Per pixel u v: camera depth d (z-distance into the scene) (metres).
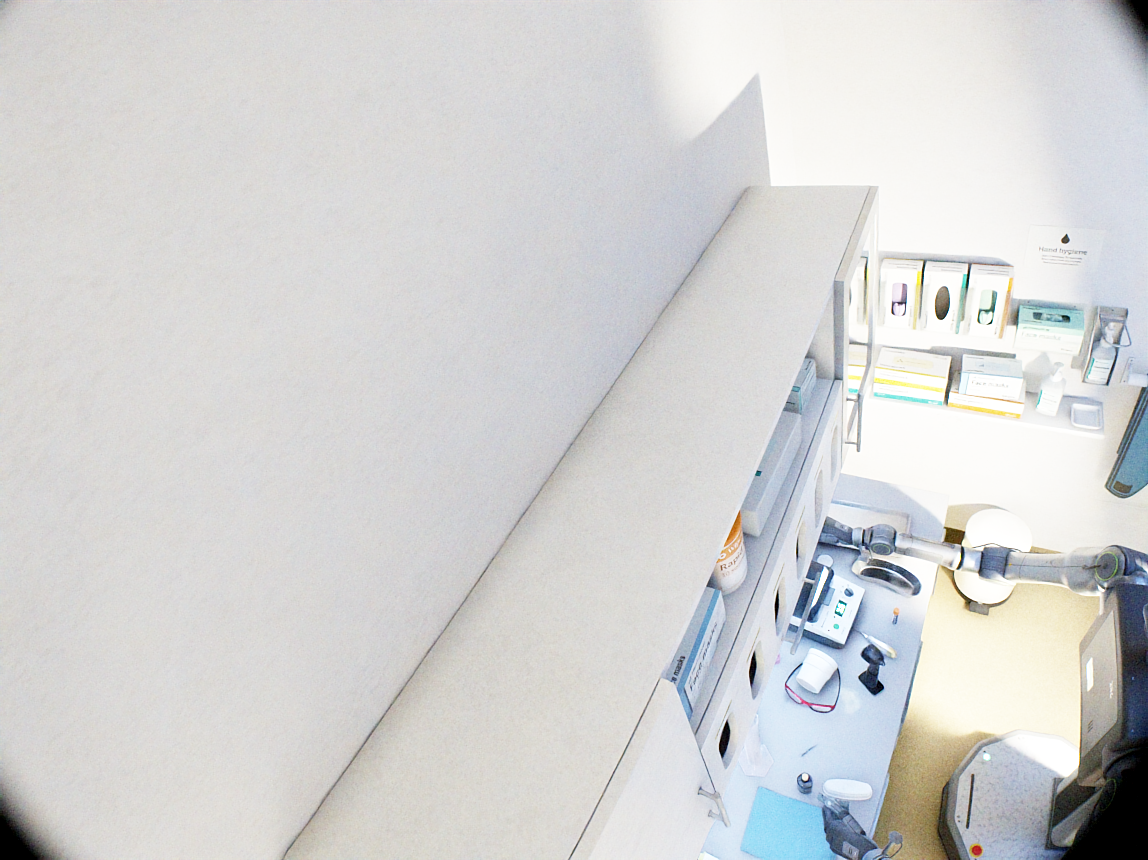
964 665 2.283
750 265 1.304
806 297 1.165
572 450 1.041
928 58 1.521
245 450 0.571
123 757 0.499
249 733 0.611
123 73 0.430
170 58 0.456
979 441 2.253
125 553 0.489
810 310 1.132
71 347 0.435
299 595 0.644
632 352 1.192
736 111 1.453
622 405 1.089
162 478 0.509
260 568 0.601
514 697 0.743
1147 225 1.455
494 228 0.811
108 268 0.449
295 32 0.541
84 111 0.413
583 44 0.909
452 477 0.818
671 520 0.873
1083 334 1.667
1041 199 1.591
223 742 0.586
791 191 1.499
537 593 0.848
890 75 1.605
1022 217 1.654
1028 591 2.402
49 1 0.373
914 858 1.854
